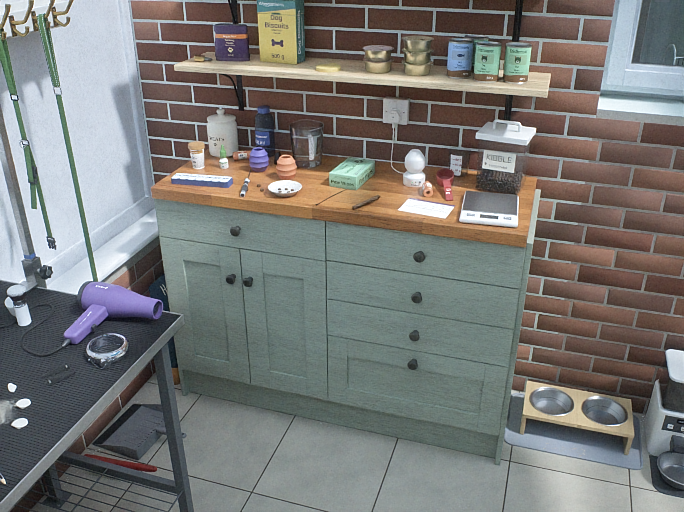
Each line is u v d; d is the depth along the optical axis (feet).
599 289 7.712
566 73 6.777
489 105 7.169
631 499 7.074
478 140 7.375
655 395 7.696
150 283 8.625
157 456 7.684
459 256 6.448
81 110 7.502
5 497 3.797
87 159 7.728
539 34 6.692
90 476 7.403
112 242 8.195
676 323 7.602
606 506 6.993
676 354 7.530
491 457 7.644
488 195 6.748
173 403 5.821
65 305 5.670
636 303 7.647
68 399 4.576
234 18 7.576
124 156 8.411
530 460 7.603
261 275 7.291
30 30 5.972
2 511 3.775
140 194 8.873
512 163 6.725
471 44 6.463
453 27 6.920
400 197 6.876
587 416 7.738
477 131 7.335
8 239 6.715
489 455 7.640
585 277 7.701
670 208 7.052
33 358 5.000
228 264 7.365
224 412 8.361
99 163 7.951
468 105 7.253
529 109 7.070
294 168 7.242
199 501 7.097
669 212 7.076
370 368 7.434
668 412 7.330
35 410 4.478
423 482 7.327
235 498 7.135
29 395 4.617
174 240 7.450
